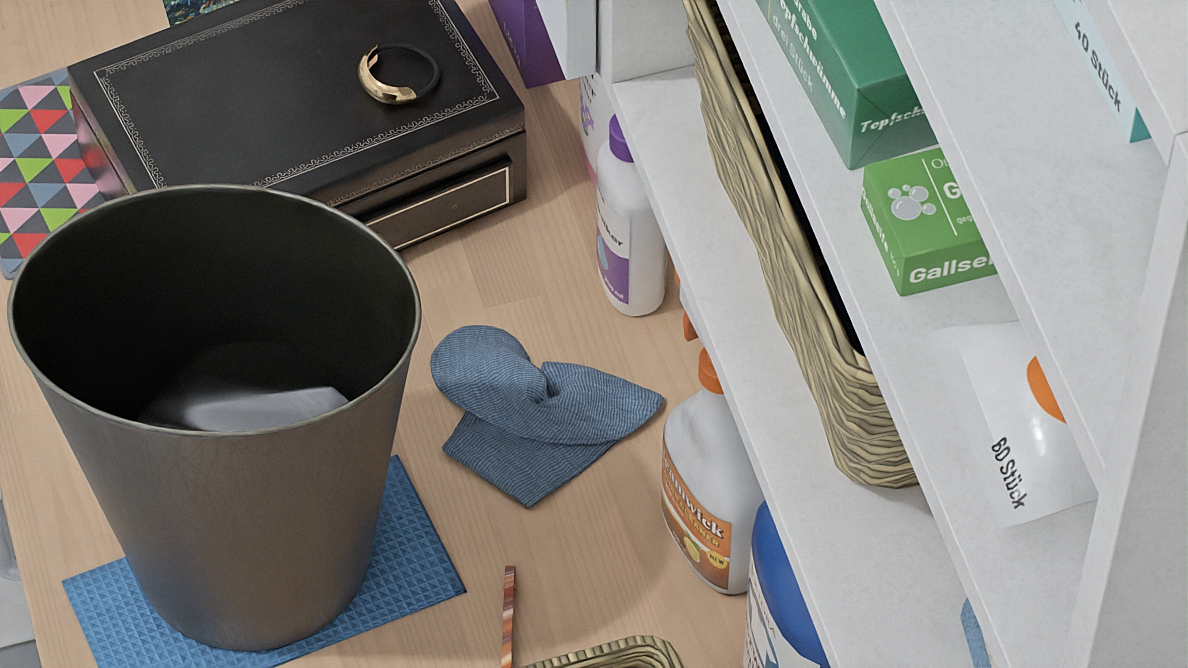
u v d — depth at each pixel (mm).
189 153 2572
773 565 2250
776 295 1843
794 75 1641
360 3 2659
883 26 1577
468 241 2672
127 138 2579
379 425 2278
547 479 2537
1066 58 1374
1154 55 1088
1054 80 1367
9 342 2615
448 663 2454
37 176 2703
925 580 1749
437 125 2591
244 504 2280
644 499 2535
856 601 1742
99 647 2458
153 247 2357
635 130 1918
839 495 1779
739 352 1831
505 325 2626
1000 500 1480
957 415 1506
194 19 2646
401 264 2284
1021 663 1455
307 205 2318
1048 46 1377
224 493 2267
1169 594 1272
